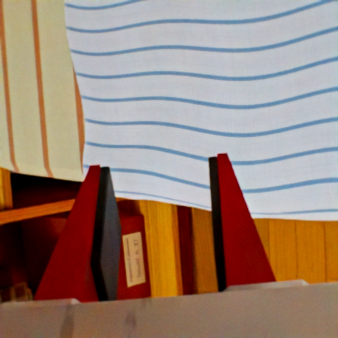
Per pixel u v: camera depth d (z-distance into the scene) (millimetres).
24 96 728
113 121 646
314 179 517
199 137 583
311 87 512
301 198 525
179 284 1806
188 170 589
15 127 743
